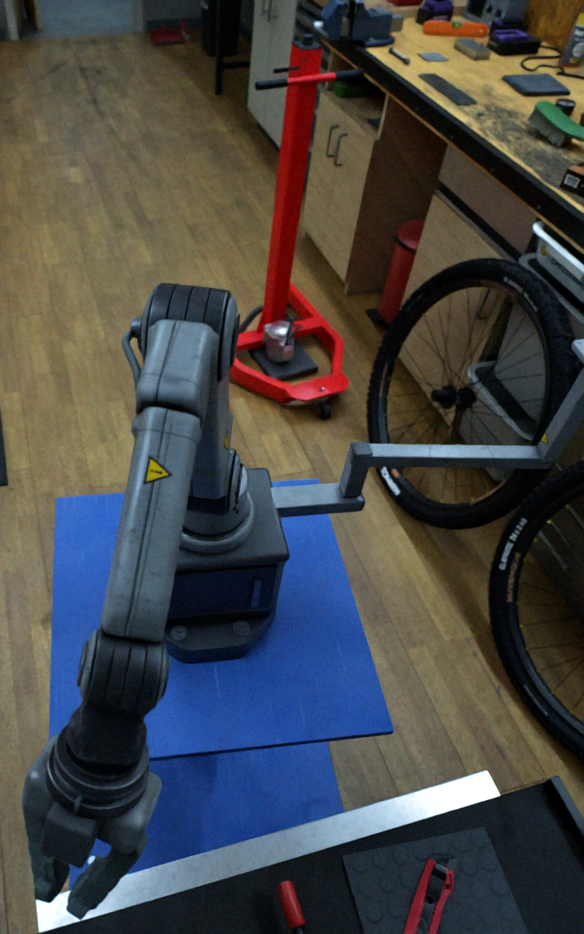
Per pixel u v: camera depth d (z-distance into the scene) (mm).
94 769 408
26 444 2145
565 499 1478
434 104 1880
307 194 2857
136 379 445
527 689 1577
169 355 418
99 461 2101
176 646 961
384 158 2306
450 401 1770
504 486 1615
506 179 1644
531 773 1498
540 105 1706
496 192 1716
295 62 1724
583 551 1663
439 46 2239
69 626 1028
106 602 388
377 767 1502
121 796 415
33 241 2975
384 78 2077
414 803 718
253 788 1456
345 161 2470
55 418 2226
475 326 1913
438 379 2155
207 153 3619
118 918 621
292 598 1068
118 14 5356
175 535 392
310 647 1012
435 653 1689
